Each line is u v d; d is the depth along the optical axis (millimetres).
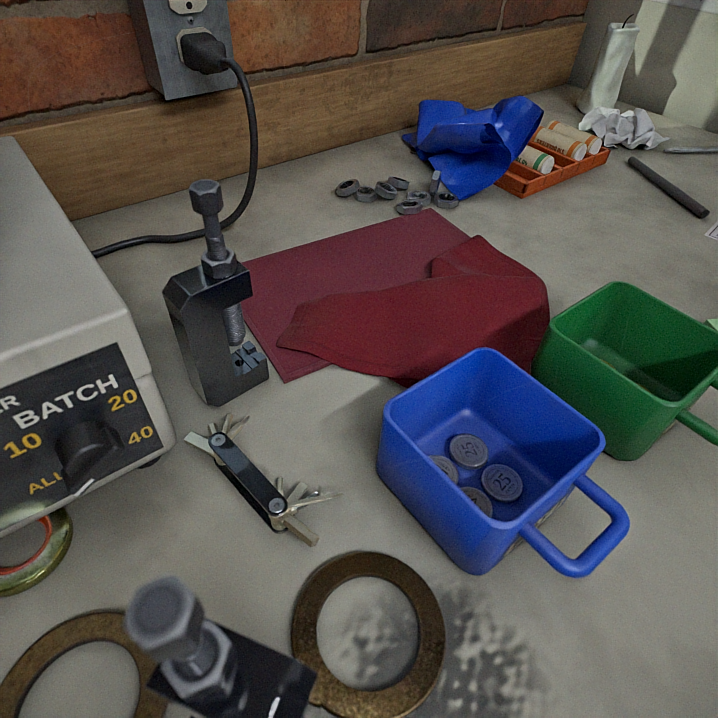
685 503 291
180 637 104
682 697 223
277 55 531
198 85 454
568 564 215
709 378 279
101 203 489
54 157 440
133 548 261
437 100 618
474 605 247
